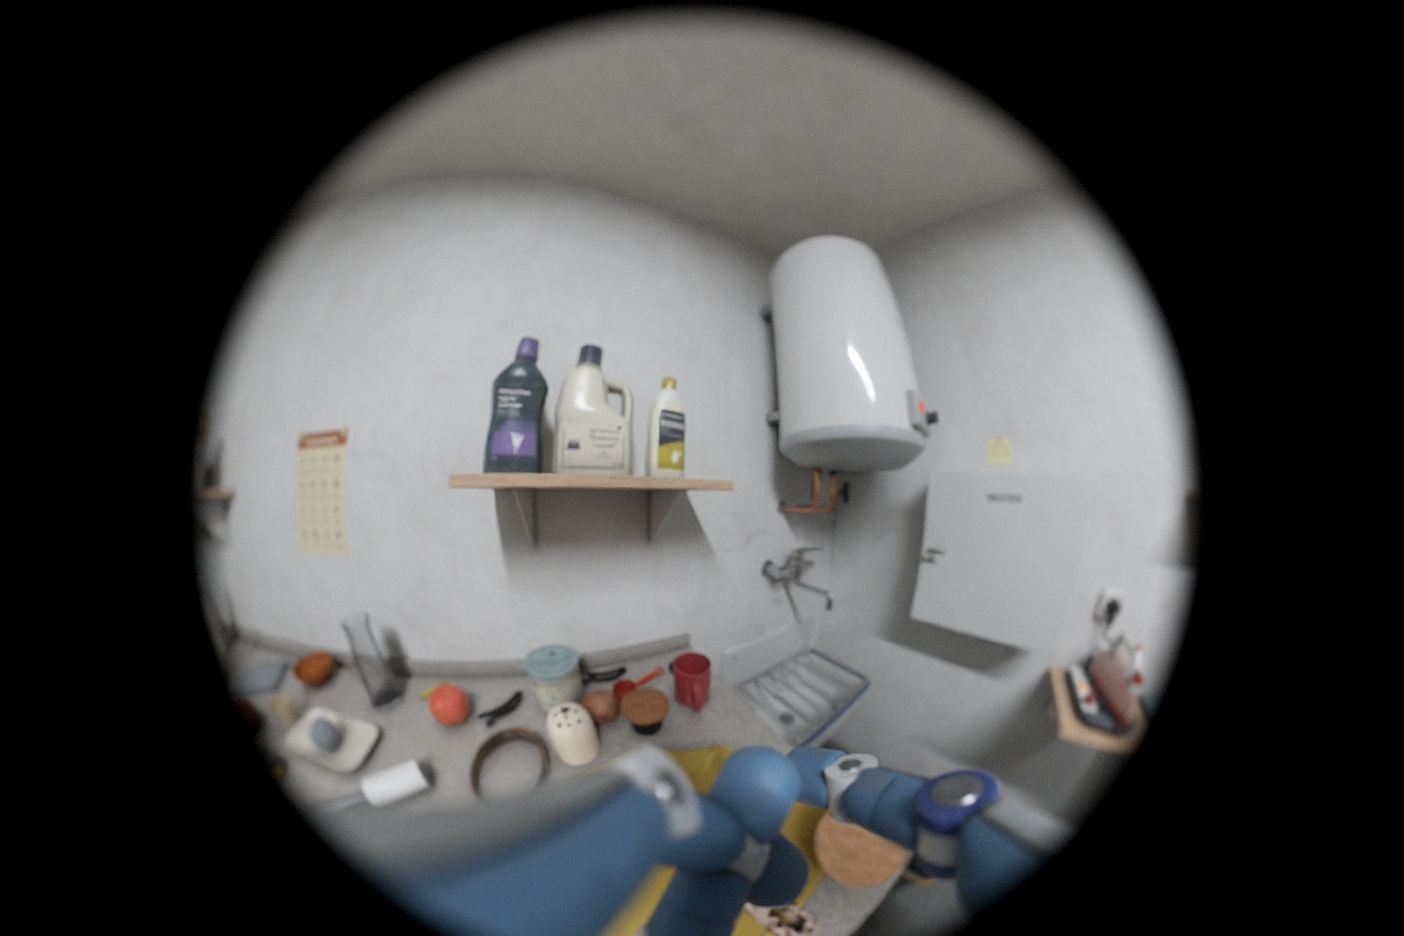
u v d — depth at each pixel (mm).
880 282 402
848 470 682
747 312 726
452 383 355
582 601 531
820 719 710
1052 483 223
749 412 741
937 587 499
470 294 330
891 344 409
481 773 168
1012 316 263
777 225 597
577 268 450
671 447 456
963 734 353
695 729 359
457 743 198
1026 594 267
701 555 683
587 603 537
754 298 741
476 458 403
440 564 366
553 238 396
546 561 490
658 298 570
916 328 579
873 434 434
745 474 743
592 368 398
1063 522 197
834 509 1003
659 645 614
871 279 398
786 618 890
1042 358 224
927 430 442
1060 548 200
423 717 207
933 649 563
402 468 312
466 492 397
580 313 477
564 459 388
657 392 594
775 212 534
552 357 462
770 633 851
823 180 346
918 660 602
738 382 716
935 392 578
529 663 353
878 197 335
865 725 715
